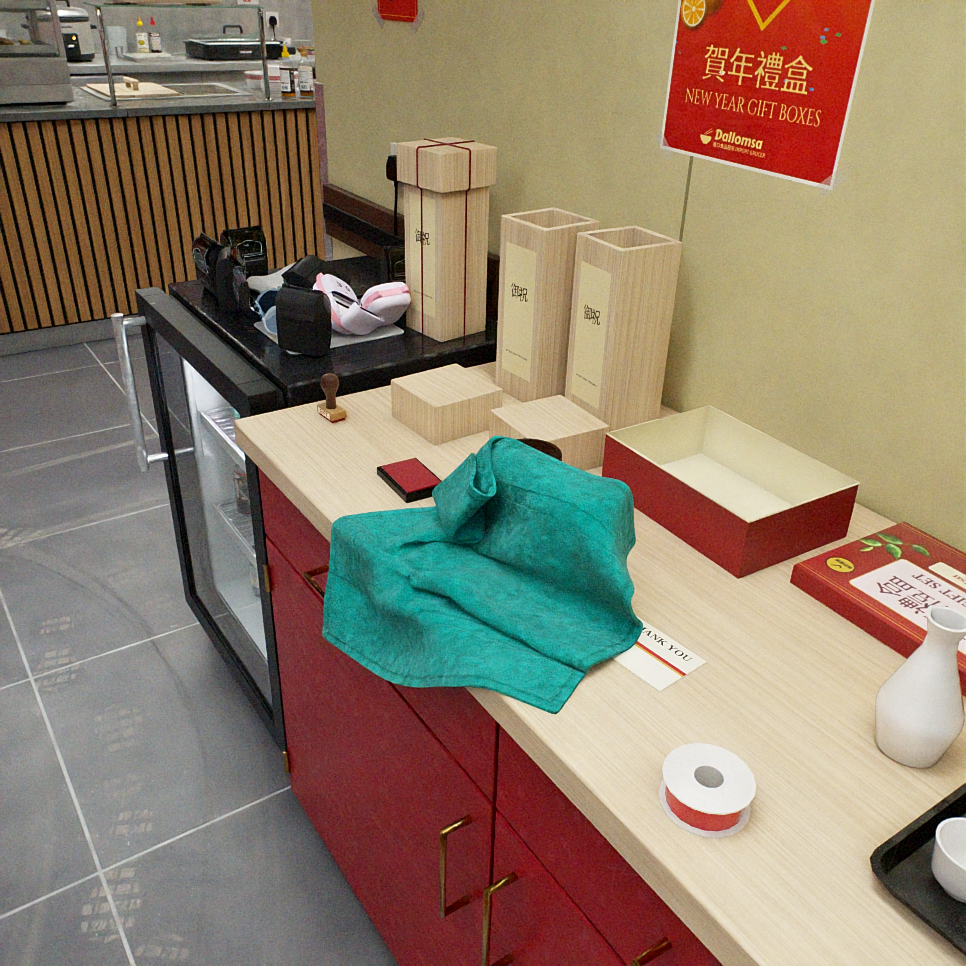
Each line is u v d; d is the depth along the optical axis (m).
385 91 1.946
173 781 1.884
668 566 1.067
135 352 3.896
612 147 1.425
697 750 0.779
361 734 1.323
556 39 1.470
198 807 1.829
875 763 0.811
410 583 0.995
